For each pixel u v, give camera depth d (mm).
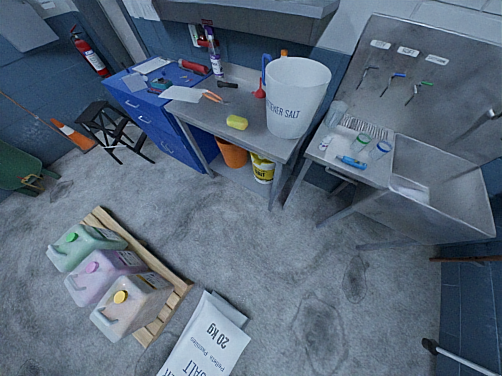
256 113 812
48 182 1614
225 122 772
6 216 1392
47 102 1501
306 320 1047
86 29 1475
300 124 626
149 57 1327
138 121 1297
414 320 1029
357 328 1018
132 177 1657
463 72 474
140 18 1037
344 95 756
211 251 1281
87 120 1207
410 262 1234
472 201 612
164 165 1745
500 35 388
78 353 909
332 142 706
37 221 1377
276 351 959
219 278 1180
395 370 891
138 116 1185
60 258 858
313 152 672
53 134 1656
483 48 409
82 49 1476
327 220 1158
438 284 1143
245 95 903
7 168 1201
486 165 659
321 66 564
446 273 1145
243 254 1273
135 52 1757
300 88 472
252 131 739
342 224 1408
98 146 1903
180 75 1039
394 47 527
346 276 1189
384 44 535
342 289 1143
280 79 653
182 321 1035
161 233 1351
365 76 647
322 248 1300
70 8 1322
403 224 697
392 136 736
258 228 1386
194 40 927
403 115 682
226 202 1514
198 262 1236
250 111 821
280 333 1009
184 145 1154
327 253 1279
